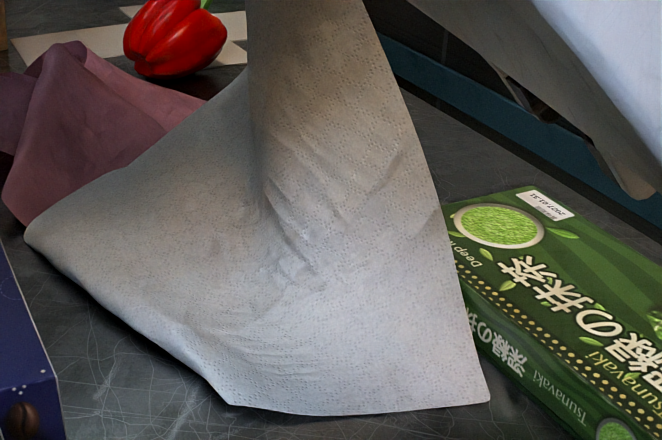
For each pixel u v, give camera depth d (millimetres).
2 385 335
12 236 517
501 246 471
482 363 435
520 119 2137
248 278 474
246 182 510
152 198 504
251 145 524
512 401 409
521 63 159
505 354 417
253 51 461
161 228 483
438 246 444
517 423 395
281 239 463
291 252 461
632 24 102
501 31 155
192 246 479
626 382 369
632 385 367
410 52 2497
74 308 455
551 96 156
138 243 471
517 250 468
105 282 444
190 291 458
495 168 649
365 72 444
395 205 447
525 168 653
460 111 2383
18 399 339
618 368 378
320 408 394
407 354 426
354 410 395
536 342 394
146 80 777
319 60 446
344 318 444
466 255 460
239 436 377
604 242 482
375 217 449
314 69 447
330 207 450
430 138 692
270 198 466
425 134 699
